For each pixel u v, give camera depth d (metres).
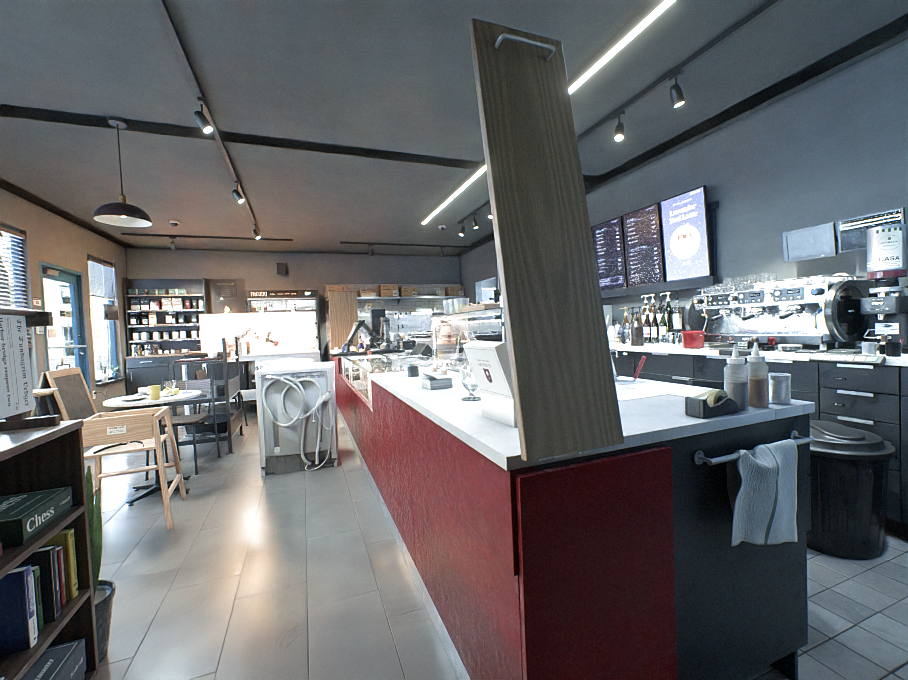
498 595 0.989
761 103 3.058
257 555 2.112
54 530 1.147
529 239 0.927
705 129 3.446
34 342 4.468
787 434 1.229
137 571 2.013
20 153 3.361
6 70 2.339
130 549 2.227
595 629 0.940
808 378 2.318
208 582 1.897
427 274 8.926
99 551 1.475
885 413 2.018
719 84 2.783
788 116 2.985
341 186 4.439
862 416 2.102
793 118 2.956
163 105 2.756
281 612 1.672
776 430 1.209
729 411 1.156
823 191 2.810
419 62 2.421
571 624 0.915
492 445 0.957
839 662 1.324
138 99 2.675
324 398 3.345
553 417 0.873
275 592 1.803
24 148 3.278
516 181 0.941
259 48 2.246
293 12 2.004
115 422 2.372
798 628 1.263
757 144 3.193
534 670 0.881
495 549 0.964
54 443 1.276
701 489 1.096
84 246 5.619
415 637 1.506
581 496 0.920
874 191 2.563
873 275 2.324
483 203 5.274
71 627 1.298
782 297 2.621
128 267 6.960
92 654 1.318
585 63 2.496
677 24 2.196
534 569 0.877
